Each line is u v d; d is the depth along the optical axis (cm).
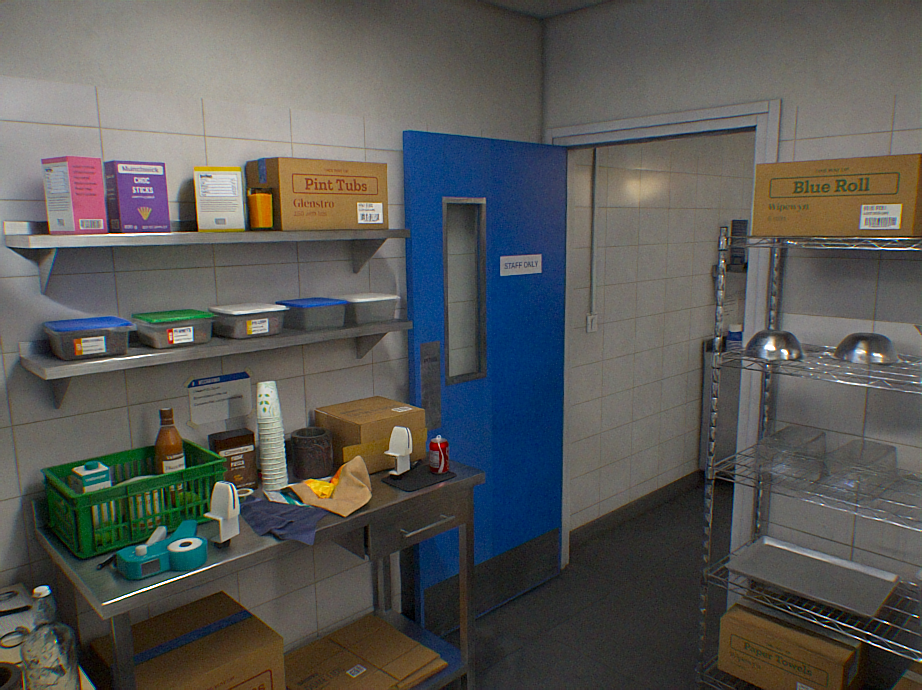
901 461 234.3
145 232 193.8
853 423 243.5
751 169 468.2
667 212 404.5
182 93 212.4
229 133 223.8
